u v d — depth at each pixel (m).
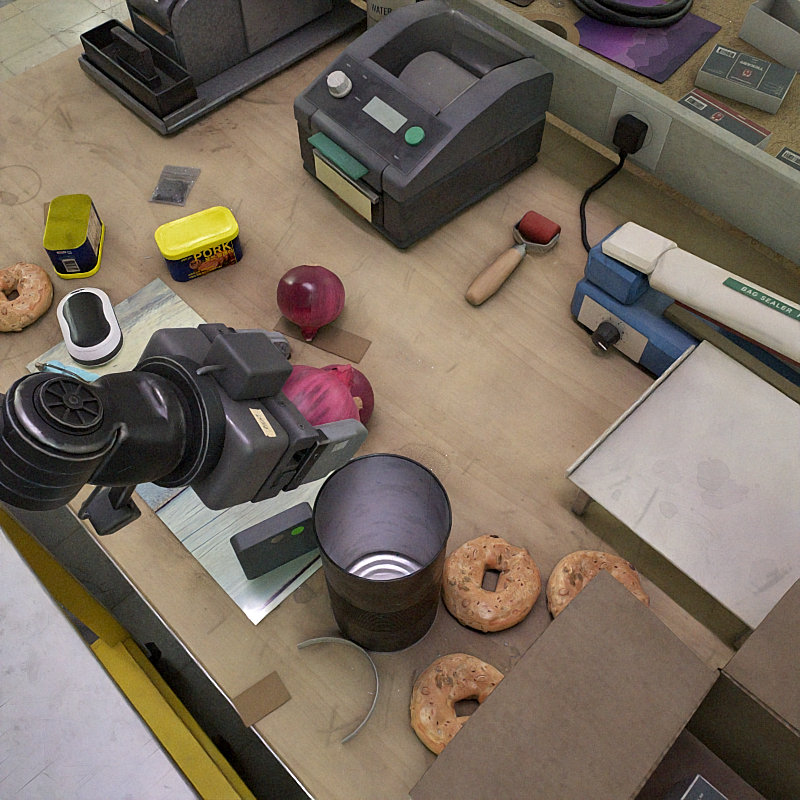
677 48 1.326
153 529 0.787
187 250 0.915
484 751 0.527
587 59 1.015
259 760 1.484
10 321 0.898
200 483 0.421
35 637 0.713
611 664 0.563
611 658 0.564
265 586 0.755
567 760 0.534
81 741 0.666
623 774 0.536
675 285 0.787
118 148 1.080
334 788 0.665
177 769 0.657
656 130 0.991
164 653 1.588
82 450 0.341
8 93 1.143
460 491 0.810
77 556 1.695
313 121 0.945
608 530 0.788
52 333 0.914
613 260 0.831
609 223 1.007
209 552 0.772
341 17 1.205
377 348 0.904
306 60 1.181
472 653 0.724
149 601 0.751
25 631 0.715
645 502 0.726
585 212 1.017
